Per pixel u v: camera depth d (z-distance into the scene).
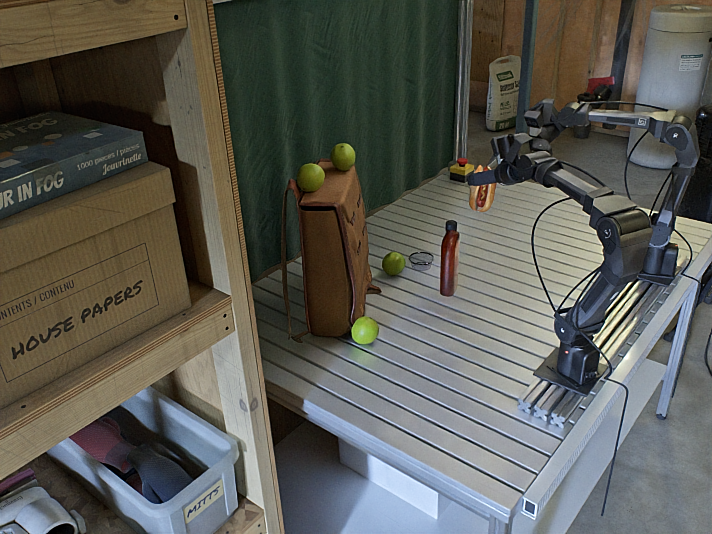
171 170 1.225
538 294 1.880
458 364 1.622
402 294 1.909
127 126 1.258
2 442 0.928
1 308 0.910
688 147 1.673
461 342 1.711
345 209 1.600
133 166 1.049
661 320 1.751
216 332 1.200
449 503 1.993
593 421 1.438
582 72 5.405
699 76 4.461
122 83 1.209
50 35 0.821
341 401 1.522
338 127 2.115
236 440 1.423
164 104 1.155
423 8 2.288
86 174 0.985
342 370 1.620
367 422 1.459
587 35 5.259
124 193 0.996
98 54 1.220
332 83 2.039
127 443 1.560
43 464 1.621
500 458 1.353
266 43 1.784
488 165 1.805
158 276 1.096
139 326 1.097
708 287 2.793
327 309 1.680
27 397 0.976
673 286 1.887
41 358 0.978
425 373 1.597
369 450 1.462
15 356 0.946
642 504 2.249
